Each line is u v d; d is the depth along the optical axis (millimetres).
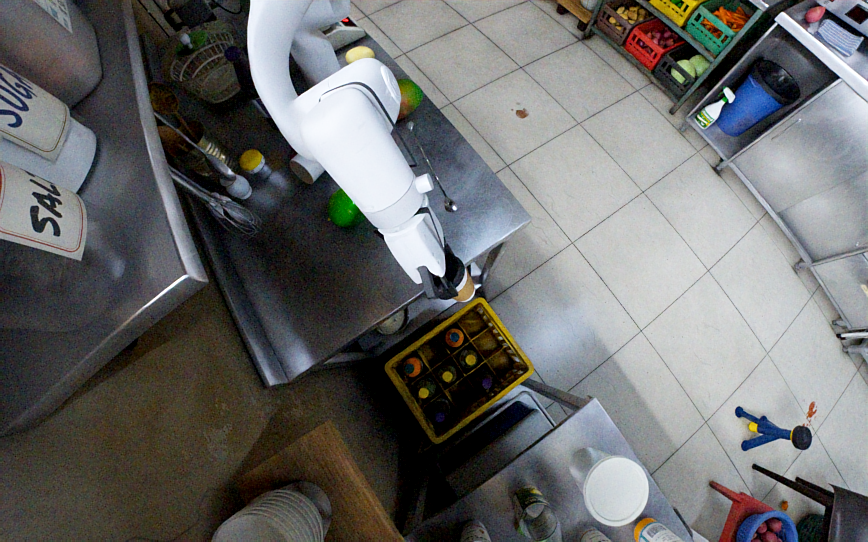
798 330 1407
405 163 295
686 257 1518
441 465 1202
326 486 331
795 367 1361
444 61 1860
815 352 1374
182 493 273
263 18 233
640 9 1721
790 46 1248
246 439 415
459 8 1994
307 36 533
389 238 338
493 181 694
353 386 968
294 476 333
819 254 1321
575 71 1826
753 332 1417
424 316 1287
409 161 711
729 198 1598
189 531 252
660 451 1302
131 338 181
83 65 215
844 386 1320
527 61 1850
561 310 1469
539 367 1410
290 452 340
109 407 251
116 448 234
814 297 1447
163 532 227
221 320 532
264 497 270
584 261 1524
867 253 1076
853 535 819
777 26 967
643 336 1429
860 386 1314
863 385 1314
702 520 1215
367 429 853
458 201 684
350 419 793
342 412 776
